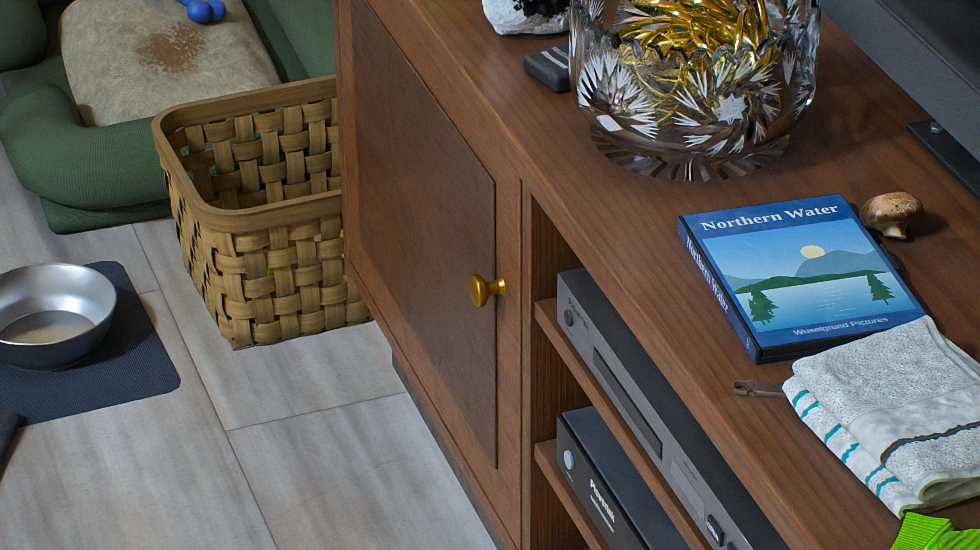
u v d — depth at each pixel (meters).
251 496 2.614
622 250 1.887
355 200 2.658
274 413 2.739
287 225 2.757
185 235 2.892
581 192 1.960
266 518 2.582
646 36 1.961
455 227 2.289
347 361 2.823
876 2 2.009
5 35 3.319
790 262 1.846
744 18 1.928
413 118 2.356
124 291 2.943
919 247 1.888
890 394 1.673
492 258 2.193
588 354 2.028
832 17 2.093
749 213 1.906
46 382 2.784
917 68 1.962
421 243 2.417
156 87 3.190
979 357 1.764
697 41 1.931
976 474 1.612
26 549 2.542
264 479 2.638
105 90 3.210
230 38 3.331
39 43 3.354
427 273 2.418
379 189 2.535
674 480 1.887
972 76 1.891
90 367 2.808
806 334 1.766
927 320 1.733
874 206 1.880
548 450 2.204
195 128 2.942
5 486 2.631
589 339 2.018
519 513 2.284
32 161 3.024
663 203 1.945
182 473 2.648
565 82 2.092
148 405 2.753
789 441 1.681
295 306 2.830
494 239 2.181
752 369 1.753
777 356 1.758
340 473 2.646
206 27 3.357
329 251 2.798
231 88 3.195
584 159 2.004
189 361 2.825
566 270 2.125
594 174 1.984
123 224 3.078
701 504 1.839
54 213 3.047
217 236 2.744
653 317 1.810
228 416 2.735
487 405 2.303
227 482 2.634
